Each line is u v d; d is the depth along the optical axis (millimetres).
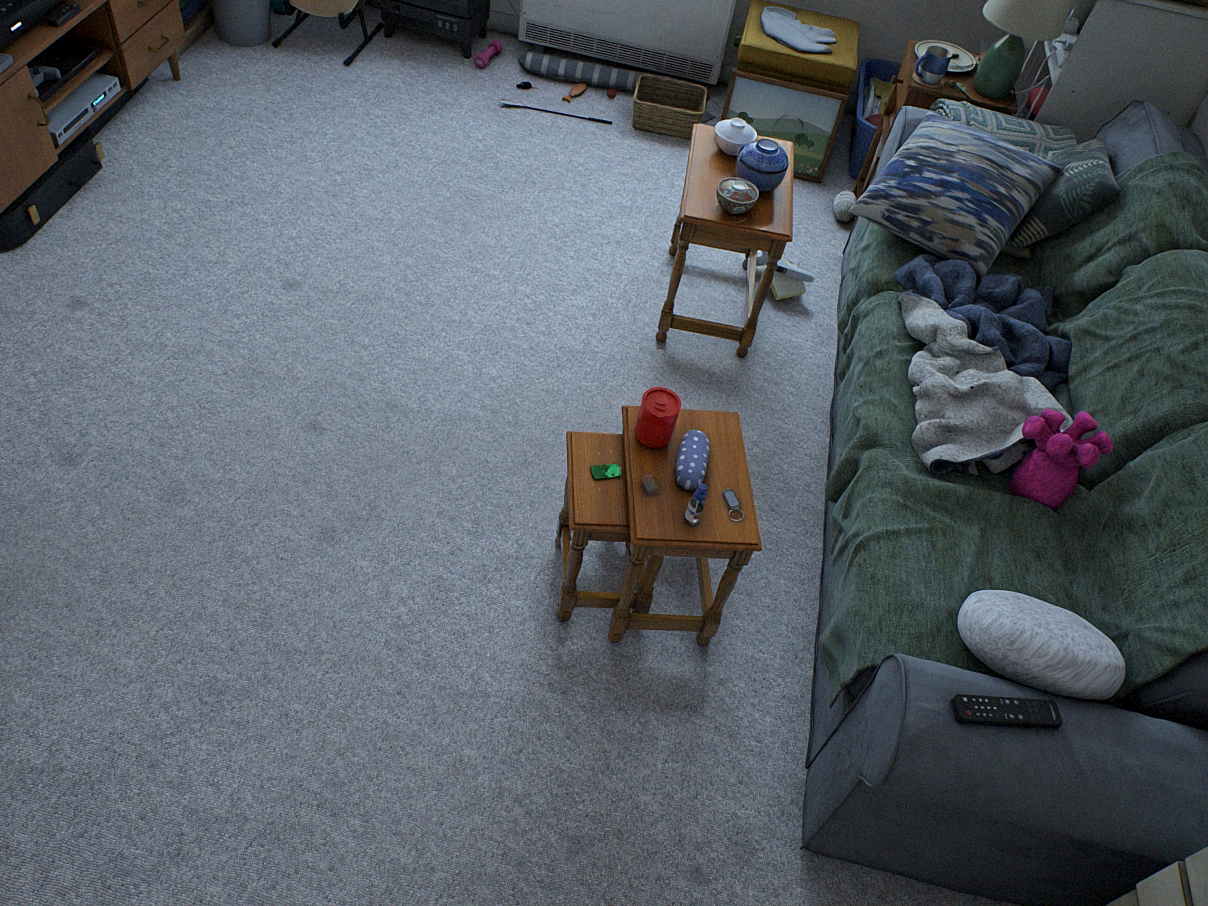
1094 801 1585
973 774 1597
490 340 2908
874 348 2415
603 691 2215
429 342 2870
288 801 1970
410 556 2383
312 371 2736
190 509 2390
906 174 2593
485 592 2344
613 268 3201
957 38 3774
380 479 2523
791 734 2205
